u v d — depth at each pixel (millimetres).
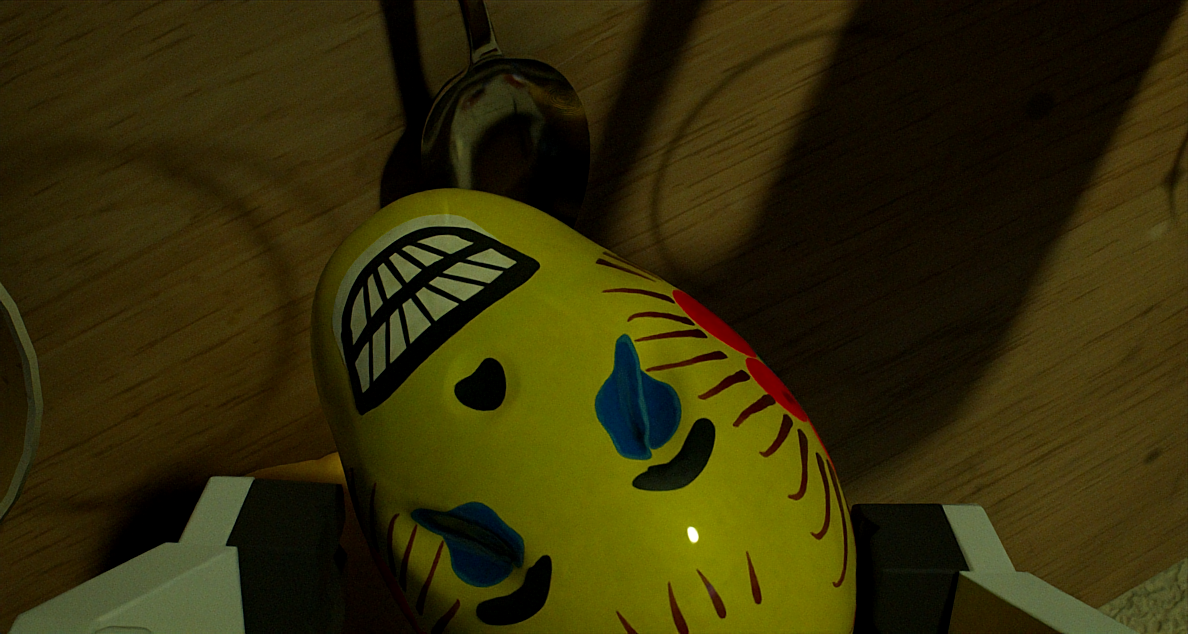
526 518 130
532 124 235
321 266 241
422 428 136
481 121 231
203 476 264
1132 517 440
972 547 148
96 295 225
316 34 210
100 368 235
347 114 222
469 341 138
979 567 144
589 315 140
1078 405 377
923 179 289
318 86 216
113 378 238
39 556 259
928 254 306
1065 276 333
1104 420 388
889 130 275
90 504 256
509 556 132
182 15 198
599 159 250
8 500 214
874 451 351
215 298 236
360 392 143
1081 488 411
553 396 133
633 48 237
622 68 239
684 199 266
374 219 153
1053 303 339
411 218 150
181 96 207
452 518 134
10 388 202
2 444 210
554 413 132
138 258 224
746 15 241
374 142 228
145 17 195
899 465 360
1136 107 300
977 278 319
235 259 232
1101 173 311
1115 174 314
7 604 265
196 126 212
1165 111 306
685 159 259
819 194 279
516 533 130
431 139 223
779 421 143
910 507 156
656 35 237
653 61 240
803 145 268
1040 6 268
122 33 195
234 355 246
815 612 136
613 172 254
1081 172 308
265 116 216
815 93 260
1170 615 485
